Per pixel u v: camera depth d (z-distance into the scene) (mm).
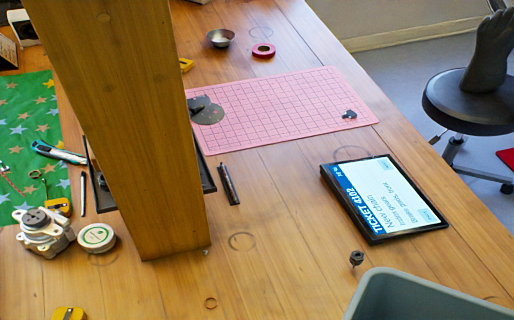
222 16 1721
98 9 553
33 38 1566
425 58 2964
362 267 1027
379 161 1217
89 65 608
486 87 1793
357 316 808
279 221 1108
